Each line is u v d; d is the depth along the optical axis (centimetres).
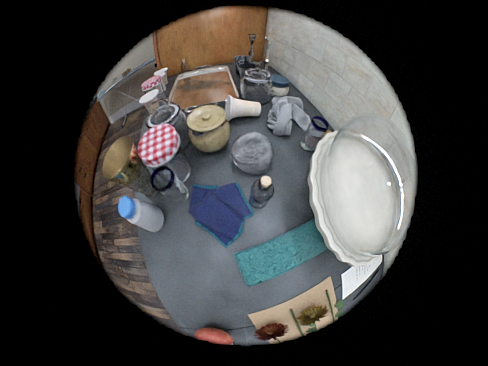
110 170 18.5
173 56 47.2
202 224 25.1
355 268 22.0
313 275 22.8
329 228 16.7
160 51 39.7
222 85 49.0
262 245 25.3
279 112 35.4
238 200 29.7
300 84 48.7
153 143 21.2
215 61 60.7
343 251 14.9
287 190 31.4
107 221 100.2
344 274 21.7
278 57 52.3
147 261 22.1
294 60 43.7
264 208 29.5
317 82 39.3
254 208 29.4
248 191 31.0
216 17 31.0
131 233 101.0
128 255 89.2
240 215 28.5
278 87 43.5
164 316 60.2
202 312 18.0
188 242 25.5
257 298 20.7
